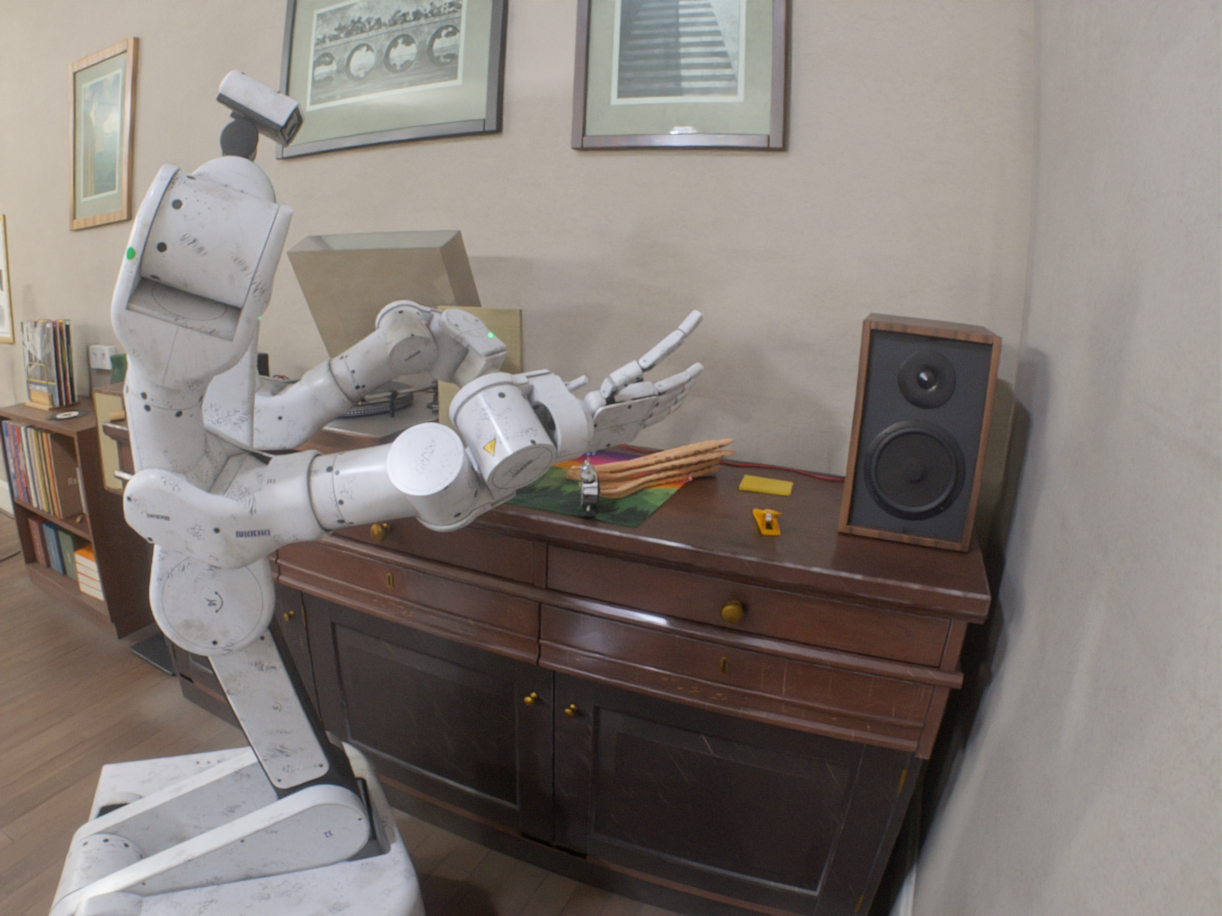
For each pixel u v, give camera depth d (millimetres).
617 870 1324
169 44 1853
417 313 1092
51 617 2167
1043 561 819
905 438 996
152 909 786
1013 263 1159
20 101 2290
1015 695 821
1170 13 466
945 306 1230
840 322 1316
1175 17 457
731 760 1157
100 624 2148
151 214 505
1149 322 514
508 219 1534
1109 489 592
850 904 1133
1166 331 473
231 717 1767
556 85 1415
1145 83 515
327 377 1046
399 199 1632
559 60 1398
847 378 1336
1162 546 440
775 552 983
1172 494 435
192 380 592
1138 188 542
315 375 1050
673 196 1382
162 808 945
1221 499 355
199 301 594
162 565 728
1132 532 511
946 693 927
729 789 1172
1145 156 520
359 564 1307
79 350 2402
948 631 916
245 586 783
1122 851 385
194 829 980
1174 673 379
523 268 1548
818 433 1383
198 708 1828
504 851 1445
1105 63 631
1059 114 869
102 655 1998
